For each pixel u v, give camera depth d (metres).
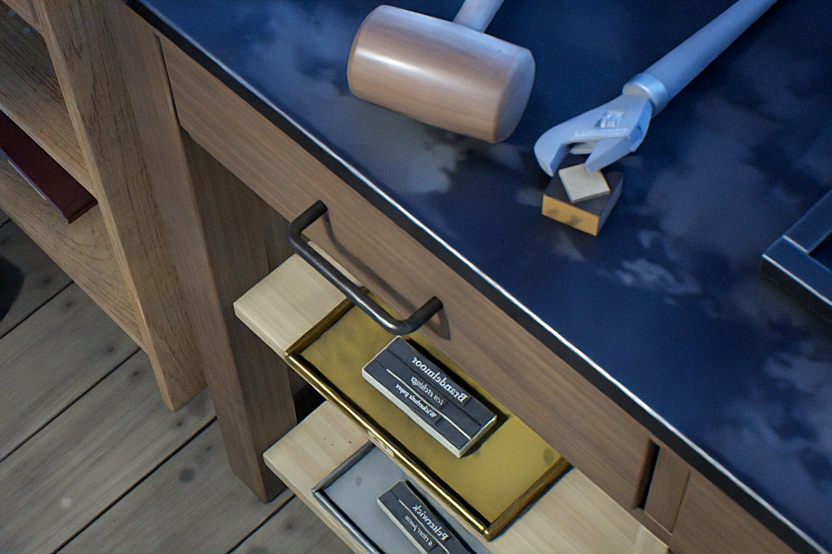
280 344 1.394
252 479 1.750
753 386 0.798
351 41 0.975
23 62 1.664
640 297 0.838
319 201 1.051
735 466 0.776
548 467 1.280
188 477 1.819
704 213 0.861
